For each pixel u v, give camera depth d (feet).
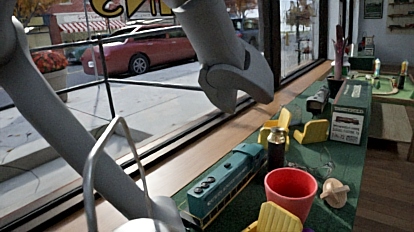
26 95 0.745
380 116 6.703
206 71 1.078
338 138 2.542
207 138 3.010
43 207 1.736
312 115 3.439
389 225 3.401
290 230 1.220
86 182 0.333
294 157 2.361
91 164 0.353
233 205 1.780
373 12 17.885
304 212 1.394
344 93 2.822
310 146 2.543
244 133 3.054
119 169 0.968
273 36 4.813
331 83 4.055
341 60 3.942
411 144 4.857
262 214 1.388
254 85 1.095
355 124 2.379
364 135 2.639
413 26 16.081
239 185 1.838
